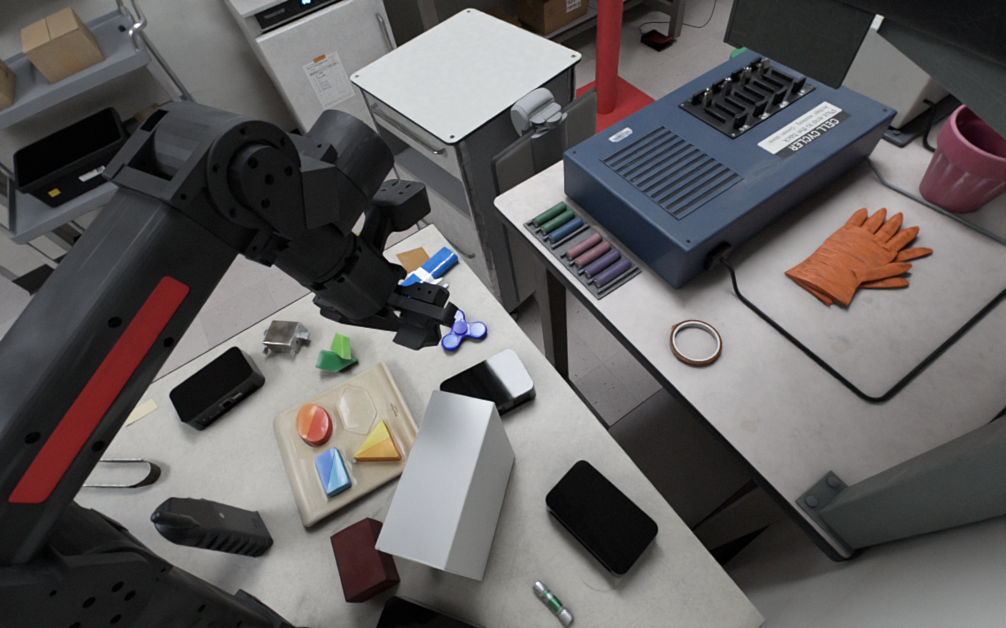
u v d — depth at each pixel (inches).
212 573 23.47
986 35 7.87
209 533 19.94
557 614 20.74
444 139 41.23
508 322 29.18
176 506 19.49
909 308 26.31
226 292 81.62
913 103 31.14
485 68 46.43
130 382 9.39
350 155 12.75
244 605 16.32
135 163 9.65
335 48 71.89
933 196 29.37
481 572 21.29
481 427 17.95
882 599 15.44
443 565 15.56
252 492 25.45
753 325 26.98
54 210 67.89
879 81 32.11
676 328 27.07
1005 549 12.45
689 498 47.76
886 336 25.61
